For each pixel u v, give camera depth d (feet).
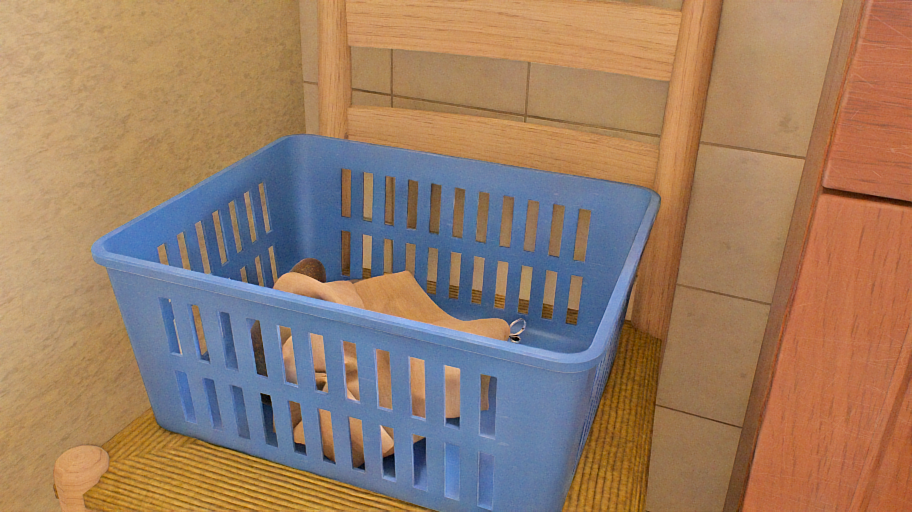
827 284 1.418
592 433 1.997
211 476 1.827
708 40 2.079
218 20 2.472
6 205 1.919
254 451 1.867
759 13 2.261
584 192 2.184
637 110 2.508
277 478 1.828
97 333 2.273
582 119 2.591
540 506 1.627
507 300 2.377
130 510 1.764
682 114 2.155
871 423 1.487
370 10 2.393
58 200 2.055
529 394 1.486
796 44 2.255
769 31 2.269
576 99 2.572
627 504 1.785
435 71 2.731
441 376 1.543
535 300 2.345
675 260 2.327
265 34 2.699
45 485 2.211
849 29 1.457
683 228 2.304
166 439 1.935
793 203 2.431
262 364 1.947
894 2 1.210
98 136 2.133
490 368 1.489
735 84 2.361
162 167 2.377
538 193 2.231
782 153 2.392
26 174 1.953
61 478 1.783
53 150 2.010
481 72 2.666
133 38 2.175
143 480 1.809
